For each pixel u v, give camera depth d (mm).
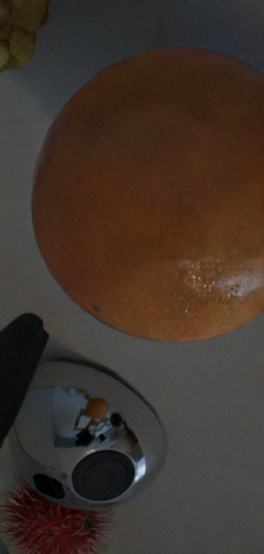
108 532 420
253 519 353
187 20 220
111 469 322
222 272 174
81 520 387
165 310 180
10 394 58
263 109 177
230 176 168
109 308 185
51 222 184
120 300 181
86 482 322
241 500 348
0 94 267
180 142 168
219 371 302
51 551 382
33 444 323
